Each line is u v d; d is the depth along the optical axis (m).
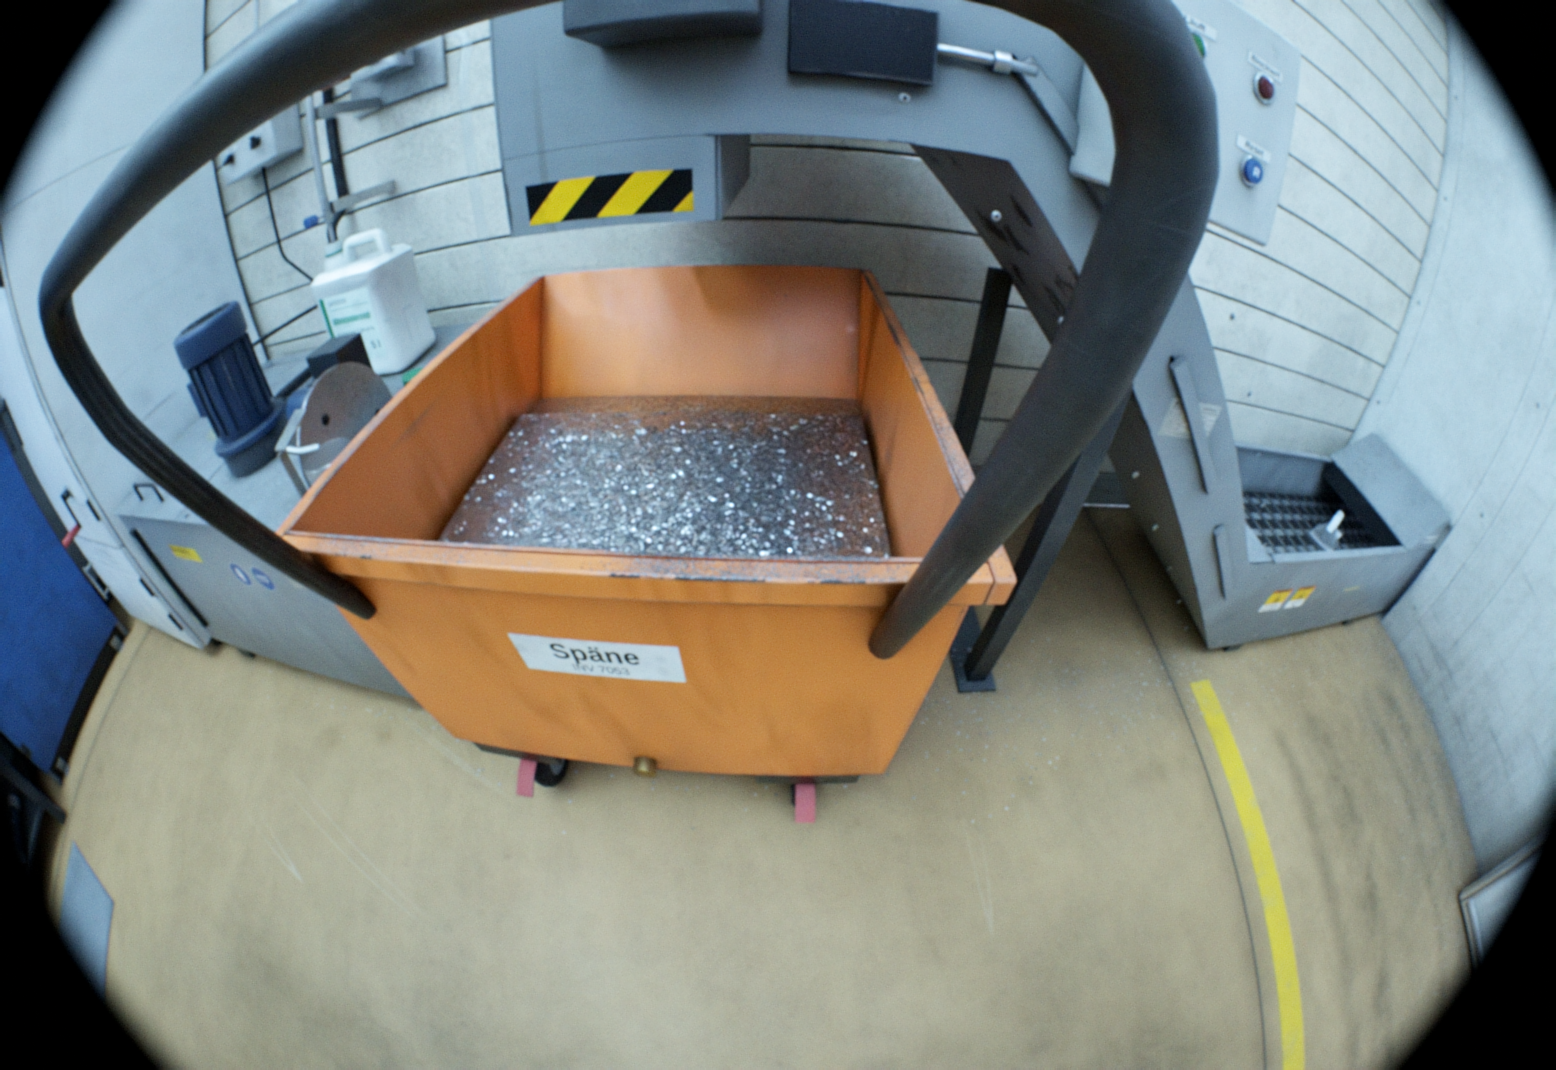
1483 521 0.498
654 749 0.576
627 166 0.380
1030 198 0.396
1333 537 0.948
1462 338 0.518
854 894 0.651
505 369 0.787
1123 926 0.546
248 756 0.651
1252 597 0.800
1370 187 0.564
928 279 0.967
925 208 0.869
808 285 0.899
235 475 0.552
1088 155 0.324
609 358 0.929
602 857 0.679
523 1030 0.434
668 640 0.413
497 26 0.274
